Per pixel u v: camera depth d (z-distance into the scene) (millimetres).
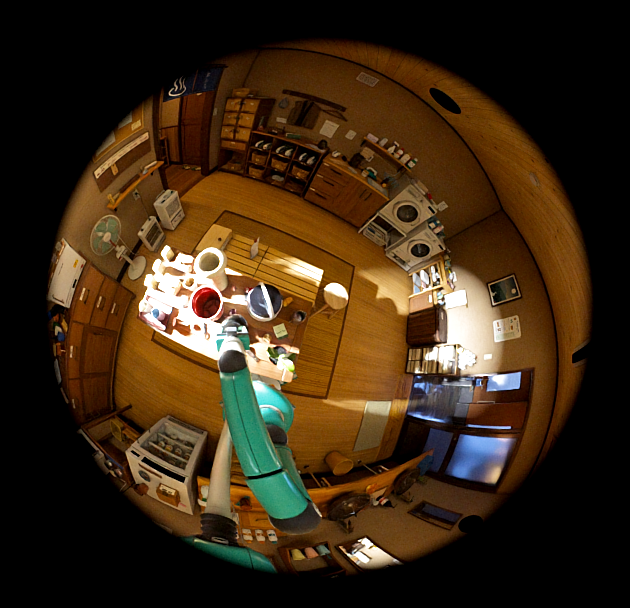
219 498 92
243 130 993
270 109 845
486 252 1477
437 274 2249
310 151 1592
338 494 623
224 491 120
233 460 702
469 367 1396
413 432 1688
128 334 791
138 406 633
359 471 1344
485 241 1489
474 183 1061
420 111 514
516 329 866
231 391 256
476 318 1528
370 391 1837
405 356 2261
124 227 586
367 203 1921
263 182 1944
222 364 308
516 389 1439
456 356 1483
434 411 2402
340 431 1531
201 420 979
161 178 727
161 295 594
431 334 1925
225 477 167
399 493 681
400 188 1589
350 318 1967
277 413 600
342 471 1161
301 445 1308
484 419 1858
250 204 1761
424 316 2156
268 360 792
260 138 1299
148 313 531
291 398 1435
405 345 2314
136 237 849
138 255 960
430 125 651
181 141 837
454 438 1052
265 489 121
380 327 2152
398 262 2694
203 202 1463
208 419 1017
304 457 1266
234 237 1156
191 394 1021
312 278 1389
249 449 175
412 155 1233
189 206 1361
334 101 734
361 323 2022
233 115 708
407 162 1290
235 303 788
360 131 1142
